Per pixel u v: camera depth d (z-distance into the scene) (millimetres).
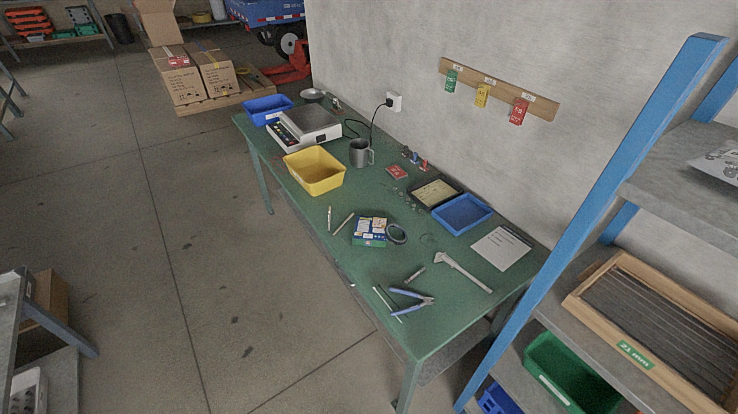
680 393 661
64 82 4322
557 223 1147
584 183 1012
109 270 2080
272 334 1778
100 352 1694
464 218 1328
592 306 837
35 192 2641
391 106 1634
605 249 981
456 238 1249
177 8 6157
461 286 1087
